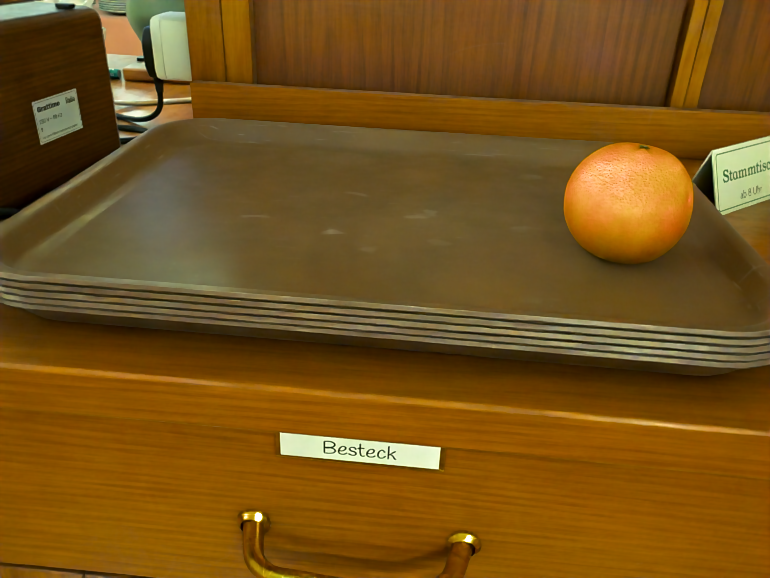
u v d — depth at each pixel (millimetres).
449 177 579
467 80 744
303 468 395
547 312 344
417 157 626
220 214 488
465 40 725
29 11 580
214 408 354
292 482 401
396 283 404
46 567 463
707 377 367
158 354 367
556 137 728
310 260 427
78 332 384
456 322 345
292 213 495
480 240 464
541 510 392
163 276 401
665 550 397
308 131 642
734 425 332
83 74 623
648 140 720
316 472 395
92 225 462
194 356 367
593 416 335
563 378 361
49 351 366
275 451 391
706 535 389
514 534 403
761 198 614
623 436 337
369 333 355
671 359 344
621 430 336
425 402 340
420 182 565
